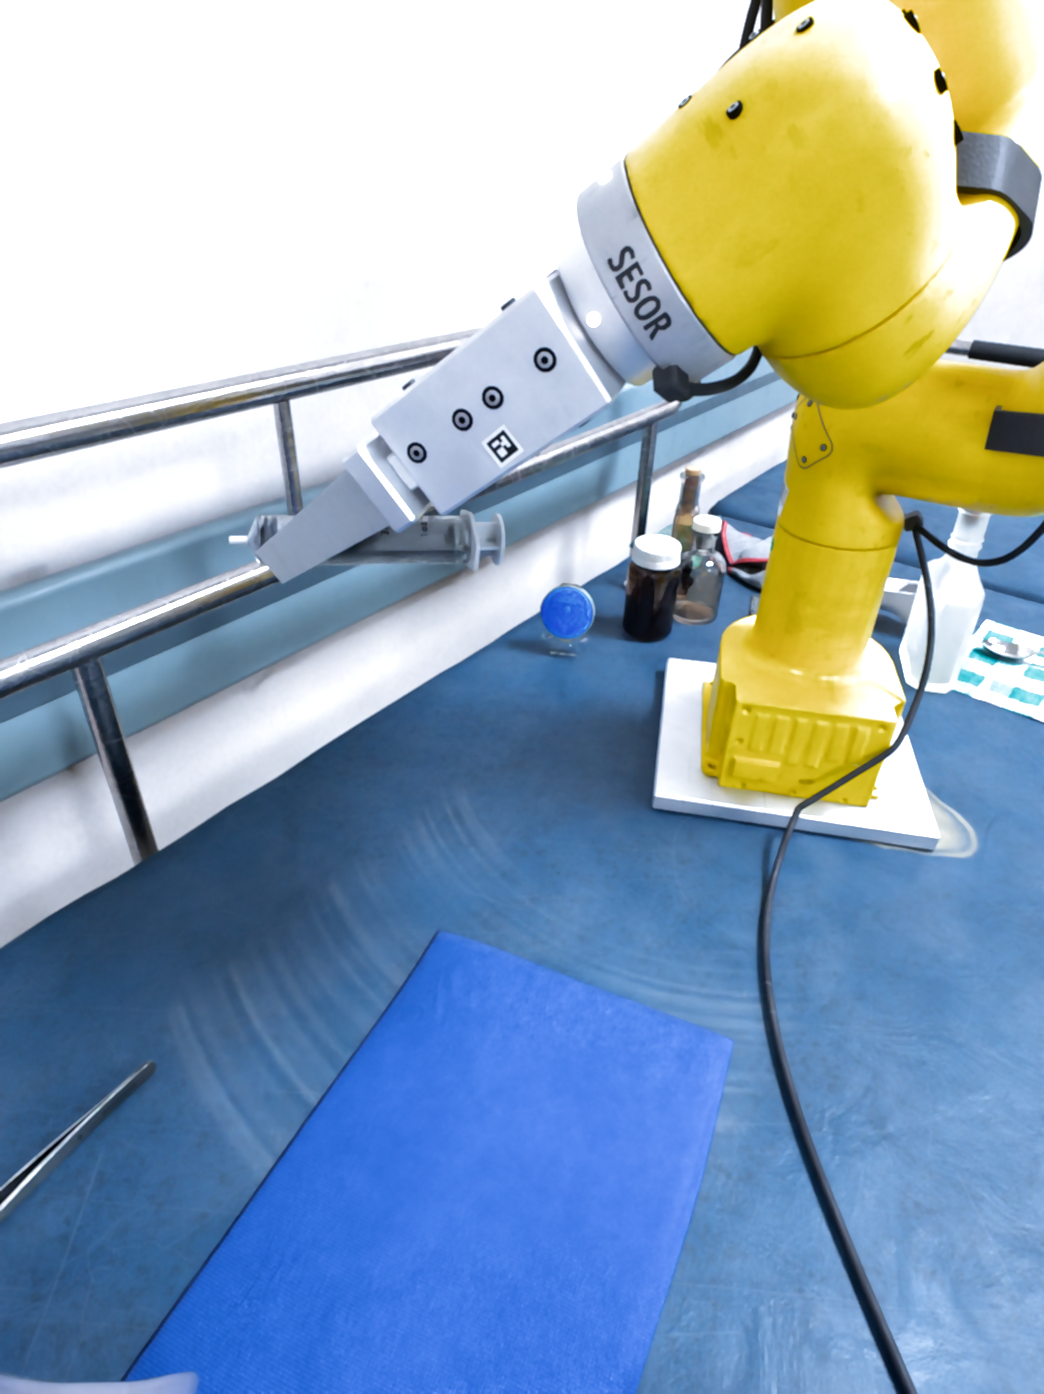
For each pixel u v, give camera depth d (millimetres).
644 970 475
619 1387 312
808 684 569
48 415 459
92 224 536
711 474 1502
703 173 247
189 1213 361
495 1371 315
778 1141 395
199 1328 324
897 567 958
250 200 616
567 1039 433
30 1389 196
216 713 763
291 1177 373
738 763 574
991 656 787
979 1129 404
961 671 764
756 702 549
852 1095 416
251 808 583
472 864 541
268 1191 368
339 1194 367
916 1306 341
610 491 1174
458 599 1006
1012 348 1413
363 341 749
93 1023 437
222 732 777
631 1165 380
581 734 665
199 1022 439
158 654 664
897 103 226
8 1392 189
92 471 592
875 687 569
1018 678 756
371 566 829
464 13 712
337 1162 378
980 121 290
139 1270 342
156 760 727
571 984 461
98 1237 352
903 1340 330
